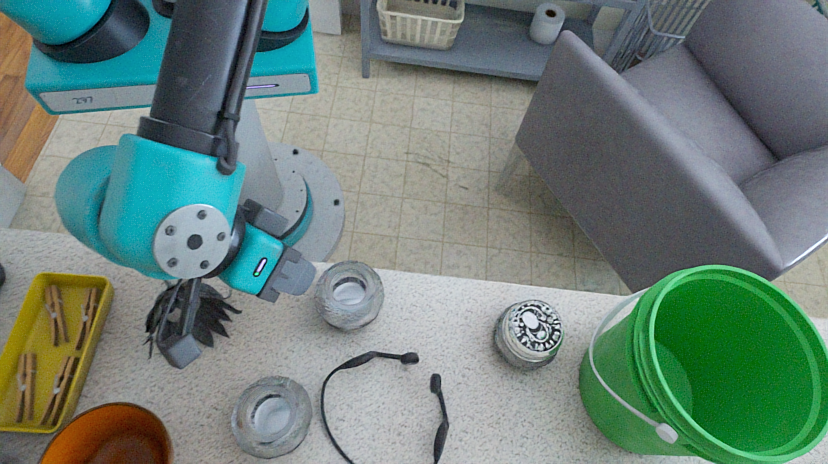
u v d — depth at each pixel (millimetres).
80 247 630
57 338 575
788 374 487
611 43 1737
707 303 540
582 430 595
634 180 1150
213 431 555
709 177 1011
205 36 314
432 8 1963
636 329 465
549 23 1868
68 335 579
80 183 351
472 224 1733
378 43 1870
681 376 633
